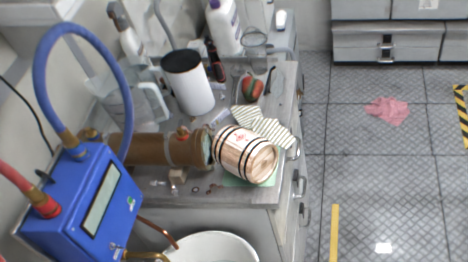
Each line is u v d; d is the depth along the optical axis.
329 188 2.368
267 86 1.466
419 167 2.448
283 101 1.429
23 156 1.049
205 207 1.201
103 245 0.854
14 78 1.016
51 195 0.786
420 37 2.749
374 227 2.210
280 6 2.855
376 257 2.105
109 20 1.412
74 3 0.928
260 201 1.182
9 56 1.004
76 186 0.798
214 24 1.904
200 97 1.343
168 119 1.386
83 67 1.275
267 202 1.179
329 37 3.045
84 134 1.150
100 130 1.346
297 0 2.817
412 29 2.679
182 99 1.337
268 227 1.294
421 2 2.603
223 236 1.256
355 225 2.219
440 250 2.122
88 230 0.798
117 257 0.905
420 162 2.470
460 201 2.299
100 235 0.843
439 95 2.816
